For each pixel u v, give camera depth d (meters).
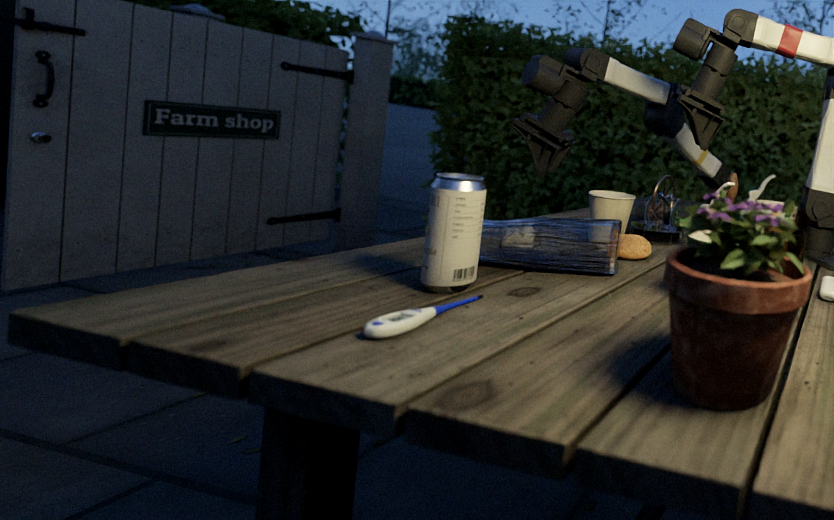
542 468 0.325
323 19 3.413
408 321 0.434
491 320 0.487
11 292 1.704
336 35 3.669
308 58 2.358
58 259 1.685
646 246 0.796
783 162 2.705
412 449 1.264
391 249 0.652
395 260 0.613
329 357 0.378
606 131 2.872
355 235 2.604
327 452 0.521
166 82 1.881
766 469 0.329
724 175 1.383
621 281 0.671
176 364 0.356
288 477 0.504
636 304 0.593
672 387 0.414
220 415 1.275
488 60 2.859
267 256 2.395
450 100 3.000
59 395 1.256
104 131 1.742
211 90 2.017
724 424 0.372
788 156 2.750
